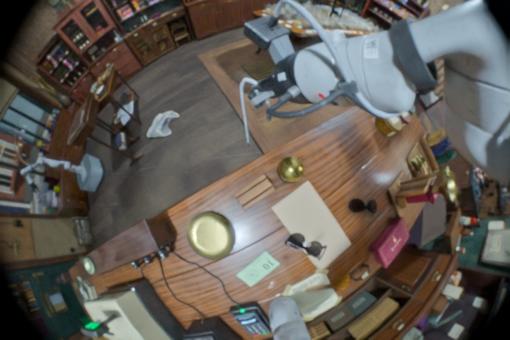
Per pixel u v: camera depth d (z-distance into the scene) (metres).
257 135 1.515
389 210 0.445
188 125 1.557
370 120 0.549
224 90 1.677
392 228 0.379
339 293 0.364
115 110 1.428
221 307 0.355
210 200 0.460
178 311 0.333
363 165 0.493
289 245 0.420
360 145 0.514
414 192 0.337
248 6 1.719
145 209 1.305
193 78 1.765
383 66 0.056
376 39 0.052
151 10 1.118
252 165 0.490
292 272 0.399
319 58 0.099
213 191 0.467
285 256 0.415
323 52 0.094
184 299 0.355
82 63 0.933
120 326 0.135
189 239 0.415
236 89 1.679
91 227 1.166
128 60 1.534
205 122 1.564
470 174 0.556
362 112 0.559
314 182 0.477
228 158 1.458
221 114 1.588
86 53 0.864
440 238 0.791
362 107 0.094
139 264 0.338
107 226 1.205
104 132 1.578
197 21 1.633
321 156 0.500
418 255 0.743
